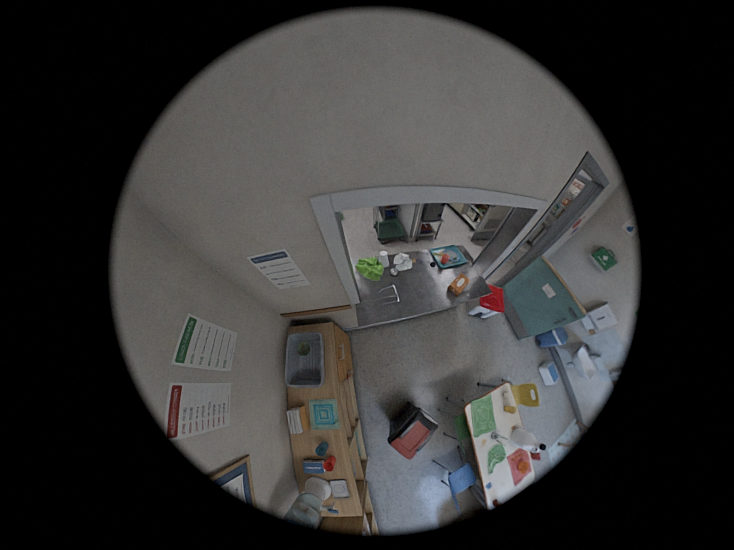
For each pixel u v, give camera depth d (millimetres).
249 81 103
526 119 198
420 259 1297
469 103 198
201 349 324
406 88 180
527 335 1343
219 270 492
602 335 565
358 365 1506
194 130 119
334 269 679
